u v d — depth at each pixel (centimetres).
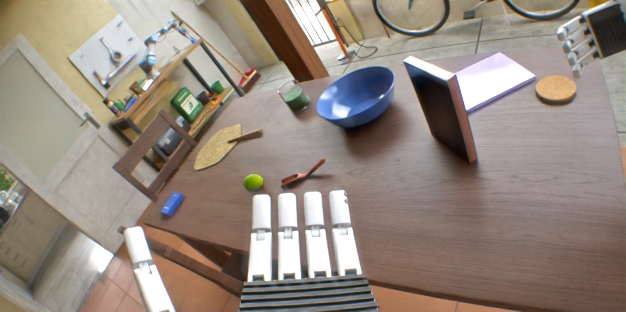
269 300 17.4
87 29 243.0
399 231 64.6
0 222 368.8
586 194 50.4
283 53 150.9
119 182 281.6
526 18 224.7
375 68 94.6
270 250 22.8
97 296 252.8
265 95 139.0
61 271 338.9
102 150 264.5
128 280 242.1
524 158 61.4
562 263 45.9
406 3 271.0
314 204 25.3
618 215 45.1
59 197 234.2
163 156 283.9
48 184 224.9
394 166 76.5
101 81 260.9
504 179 60.7
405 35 288.1
